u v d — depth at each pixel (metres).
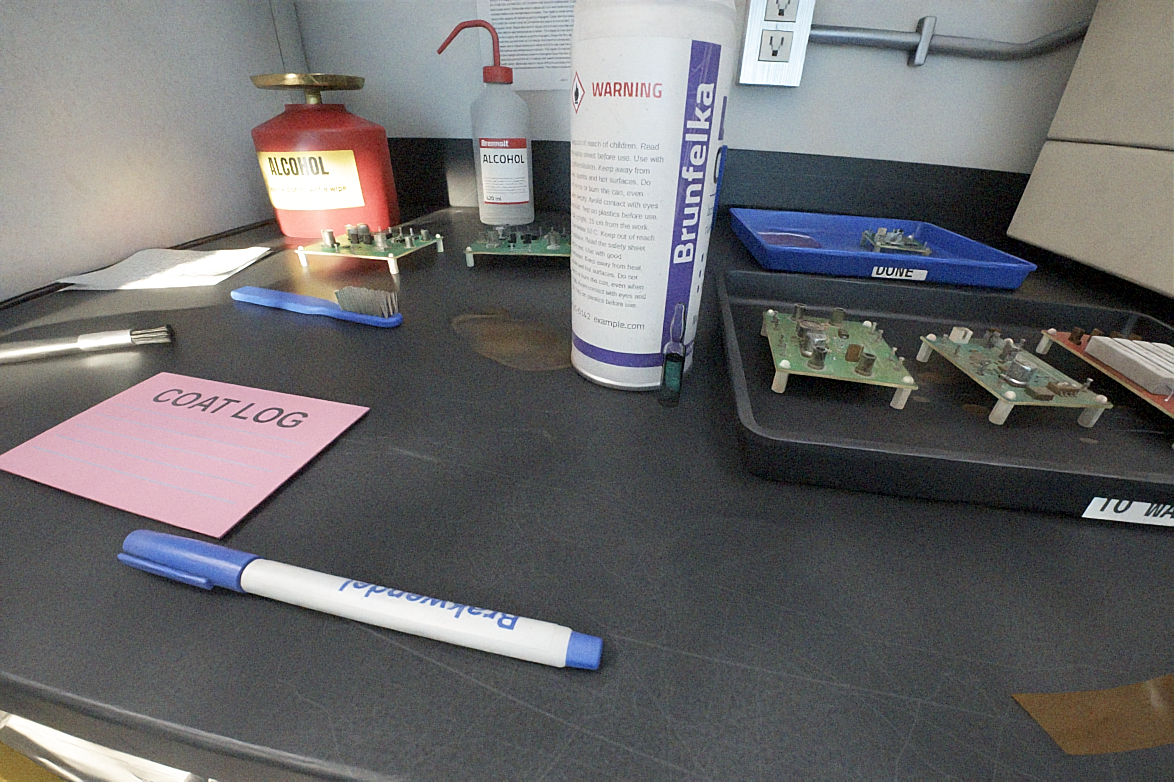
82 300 0.305
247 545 0.133
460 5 0.534
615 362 0.211
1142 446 0.187
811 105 0.552
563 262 0.408
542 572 0.130
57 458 0.157
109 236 0.373
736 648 0.112
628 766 0.090
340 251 0.373
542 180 0.616
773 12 0.473
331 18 0.552
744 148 0.587
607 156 0.168
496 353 0.248
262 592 0.114
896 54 0.513
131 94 0.374
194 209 0.452
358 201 0.470
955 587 0.128
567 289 0.344
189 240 0.450
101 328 0.264
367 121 0.469
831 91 0.541
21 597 0.111
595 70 0.156
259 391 0.203
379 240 0.369
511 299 0.322
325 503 0.149
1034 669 0.107
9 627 0.104
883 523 0.150
